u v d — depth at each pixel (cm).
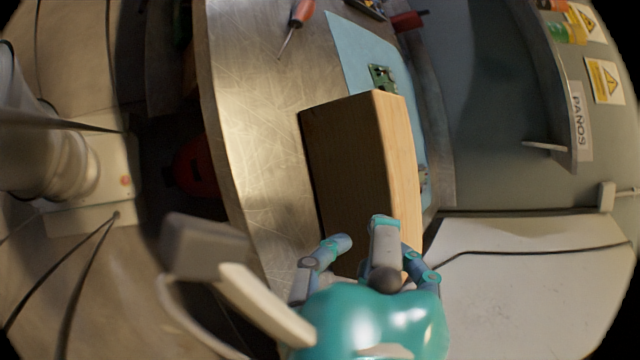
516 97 41.9
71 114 53.2
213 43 16.6
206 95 18.4
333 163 22.3
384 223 11.9
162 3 60.7
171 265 5.1
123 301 65.7
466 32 45.2
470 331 22.6
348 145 20.7
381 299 7.5
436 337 5.9
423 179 50.2
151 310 74.7
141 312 70.8
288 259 22.2
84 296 51.3
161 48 65.9
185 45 72.1
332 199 23.5
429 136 62.4
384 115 18.4
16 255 25.0
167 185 85.0
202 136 65.5
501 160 51.3
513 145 47.1
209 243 5.8
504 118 47.1
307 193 24.4
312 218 24.8
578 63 17.9
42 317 26.4
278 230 21.5
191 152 68.8
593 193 24.3
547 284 20.4
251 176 19.7
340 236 17.6
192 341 85.5
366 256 22.5
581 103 17.7
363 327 6.4
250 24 19.3
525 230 40.6
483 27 40.2
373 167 19.6
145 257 78.1
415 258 14.6
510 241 40.1
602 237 14.3
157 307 77.3
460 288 33.9
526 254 31.9
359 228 22.3
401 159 20.7
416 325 6.2
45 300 32.5
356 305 7.2
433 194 62.6
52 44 33.7
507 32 34.9
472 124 55.4
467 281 34.9
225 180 19.6
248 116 19.5
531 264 28.4
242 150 19.1
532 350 10.7
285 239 22.1
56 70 41.4
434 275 12.4
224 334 99.7
